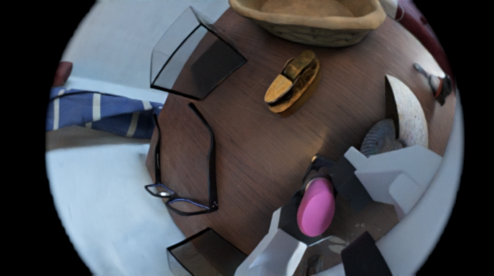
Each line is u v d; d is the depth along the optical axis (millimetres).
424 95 53
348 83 99
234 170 148
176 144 197
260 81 137
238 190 145
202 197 170
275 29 103
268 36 134
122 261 68
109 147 213
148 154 253
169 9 343
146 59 458
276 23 82
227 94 155
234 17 159
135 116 269
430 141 51
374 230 78
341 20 55
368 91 91
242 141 145
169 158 207
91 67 206
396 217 67
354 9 71
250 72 143
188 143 183
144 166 273
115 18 156
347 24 55
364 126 94
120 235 106
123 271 53
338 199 101
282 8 117
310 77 90
